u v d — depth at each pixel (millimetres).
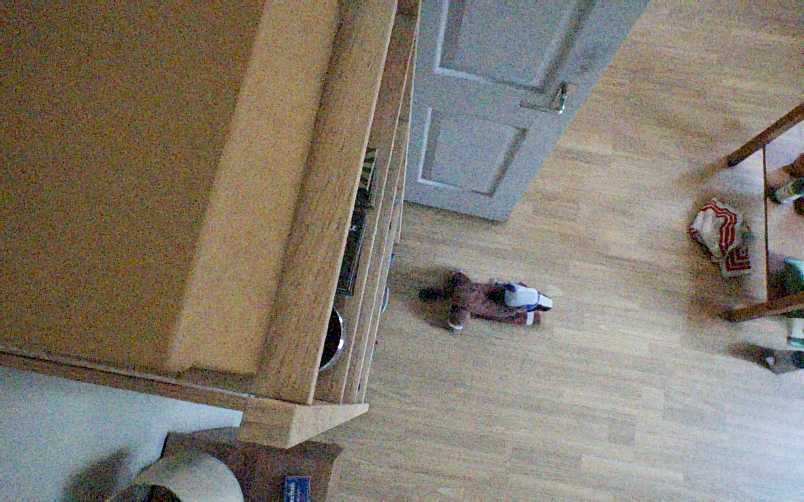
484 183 2085
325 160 517
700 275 2371
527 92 1468
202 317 292
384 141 903
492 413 2180
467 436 2152
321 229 496
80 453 984
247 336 405
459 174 2060
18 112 297
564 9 1163
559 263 2373
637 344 2275
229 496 1071
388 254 1700
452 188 2199
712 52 2716
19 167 288
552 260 2376
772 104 2635
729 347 2280
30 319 264
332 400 779
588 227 2425
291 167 458
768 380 2243
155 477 965
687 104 2624
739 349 2279
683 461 2143
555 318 2300
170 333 264
